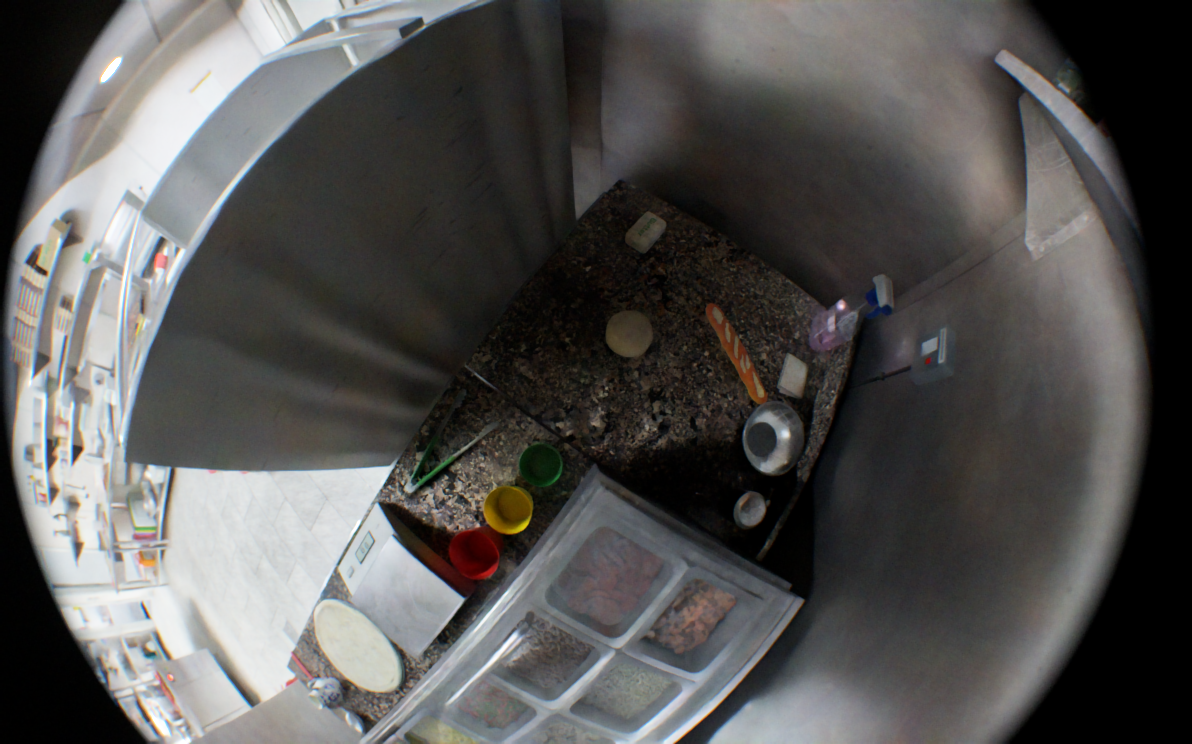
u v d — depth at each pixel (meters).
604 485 0.415
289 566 1.282
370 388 0.534
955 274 0.326
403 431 0.732
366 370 0.512
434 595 0.484
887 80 0.215
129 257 0.203
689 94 0.492
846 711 0.126
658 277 0.724
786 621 0.312
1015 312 0.166
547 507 0.604
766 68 0.349
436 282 0.557
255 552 1.285
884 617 0.190
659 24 0.377
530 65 0.378
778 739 0.159
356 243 0.348
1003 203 0.170
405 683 0.472
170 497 1.323
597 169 0.864
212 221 0.165
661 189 0.790
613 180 0.869
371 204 0.339
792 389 0.636
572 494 0.606
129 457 0.107
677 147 0.636
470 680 0.272
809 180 0.486
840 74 0.268
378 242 0.381
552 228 0.811
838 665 0.195
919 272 0.425
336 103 0.207
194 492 1.367
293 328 0.328
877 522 0.311
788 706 0.199
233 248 0.193
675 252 0.741
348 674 0.456
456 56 0.278
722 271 0.726
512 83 0.373
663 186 0.776
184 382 0.185
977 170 0.185
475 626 0.393
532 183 0.595
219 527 1.307
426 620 0.468
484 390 0.668
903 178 0.324
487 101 0.376
